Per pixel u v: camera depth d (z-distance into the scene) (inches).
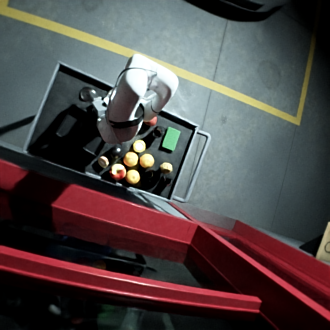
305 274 57.08
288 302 23.38
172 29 77.47
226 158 88.62
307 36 97.04
